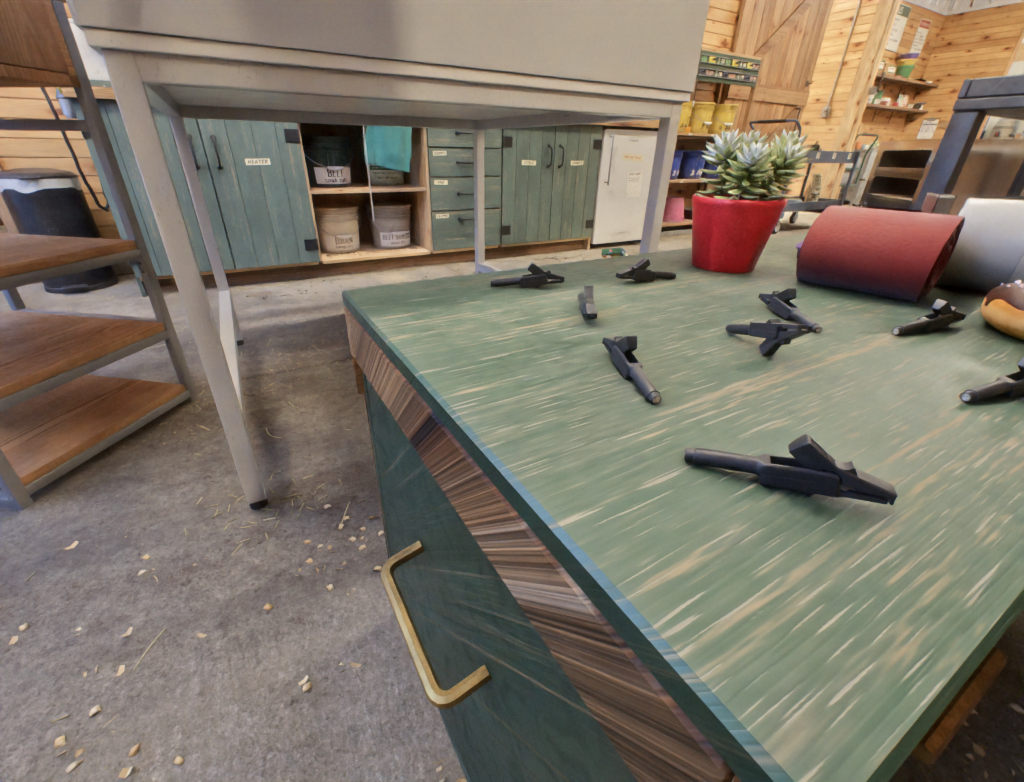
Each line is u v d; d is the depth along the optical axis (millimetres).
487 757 404
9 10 830
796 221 5218
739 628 145
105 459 1082
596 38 867
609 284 520
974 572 166
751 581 161
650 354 341
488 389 287
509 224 3054
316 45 662
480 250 2051
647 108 1008
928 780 549
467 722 445
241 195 2247
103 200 2437
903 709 124
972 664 137
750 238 550
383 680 642
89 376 1330
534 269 494
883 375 314
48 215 2122
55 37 905
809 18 4344
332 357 1629
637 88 963
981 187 3462
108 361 1071
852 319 422
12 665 653
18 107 2155
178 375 1287
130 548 845
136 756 558
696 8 948
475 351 341
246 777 541
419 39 723
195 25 592
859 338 378
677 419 258
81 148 2315
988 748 580
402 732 585
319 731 585
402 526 518
